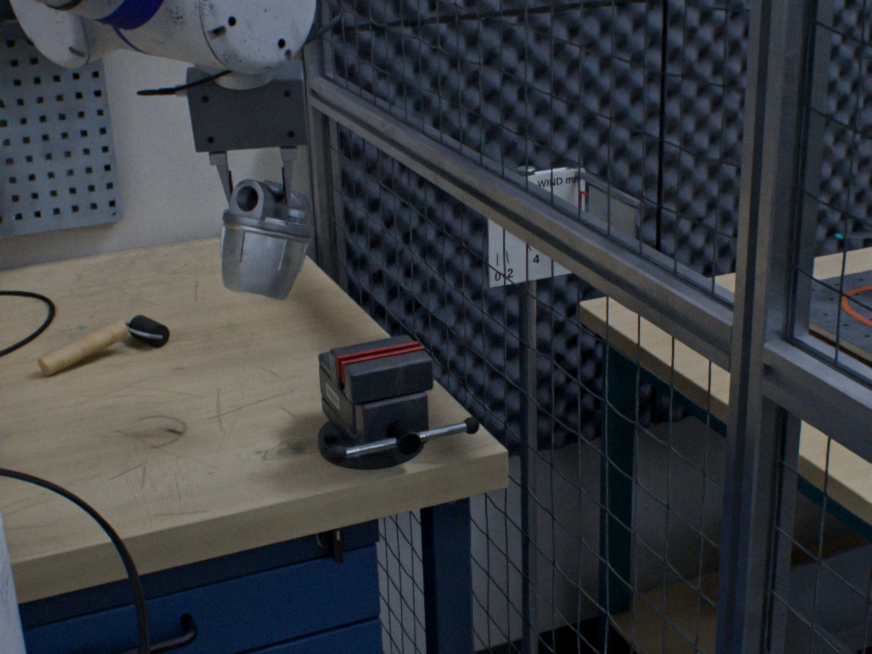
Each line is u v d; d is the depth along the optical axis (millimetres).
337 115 1768
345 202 1963
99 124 1789
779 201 902
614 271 1126
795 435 982
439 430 1206
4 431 1356
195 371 1481
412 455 1271
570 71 2050
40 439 1336
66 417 1382
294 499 1208
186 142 1871
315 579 1282
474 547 2310
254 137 1207
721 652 1070
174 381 1458
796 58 868
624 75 2073
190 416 1375
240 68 904
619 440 2131
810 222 919
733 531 1025
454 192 1430
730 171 2208
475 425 1214
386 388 1201
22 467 1282
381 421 1206
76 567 1146
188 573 1226
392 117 1646
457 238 2053
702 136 2172
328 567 1283
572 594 2434
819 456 1594
